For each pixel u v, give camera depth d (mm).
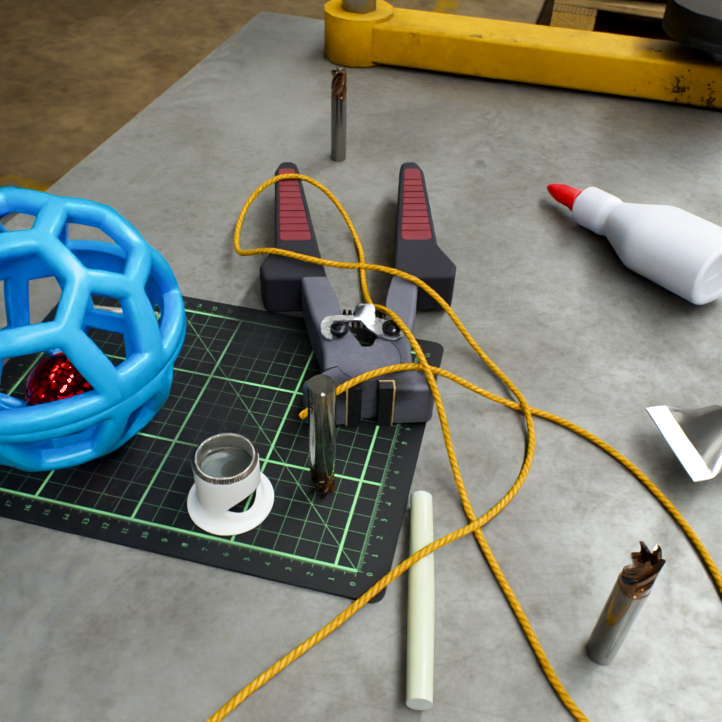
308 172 608
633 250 502
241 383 431
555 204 586
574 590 346
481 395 434
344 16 735
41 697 304
